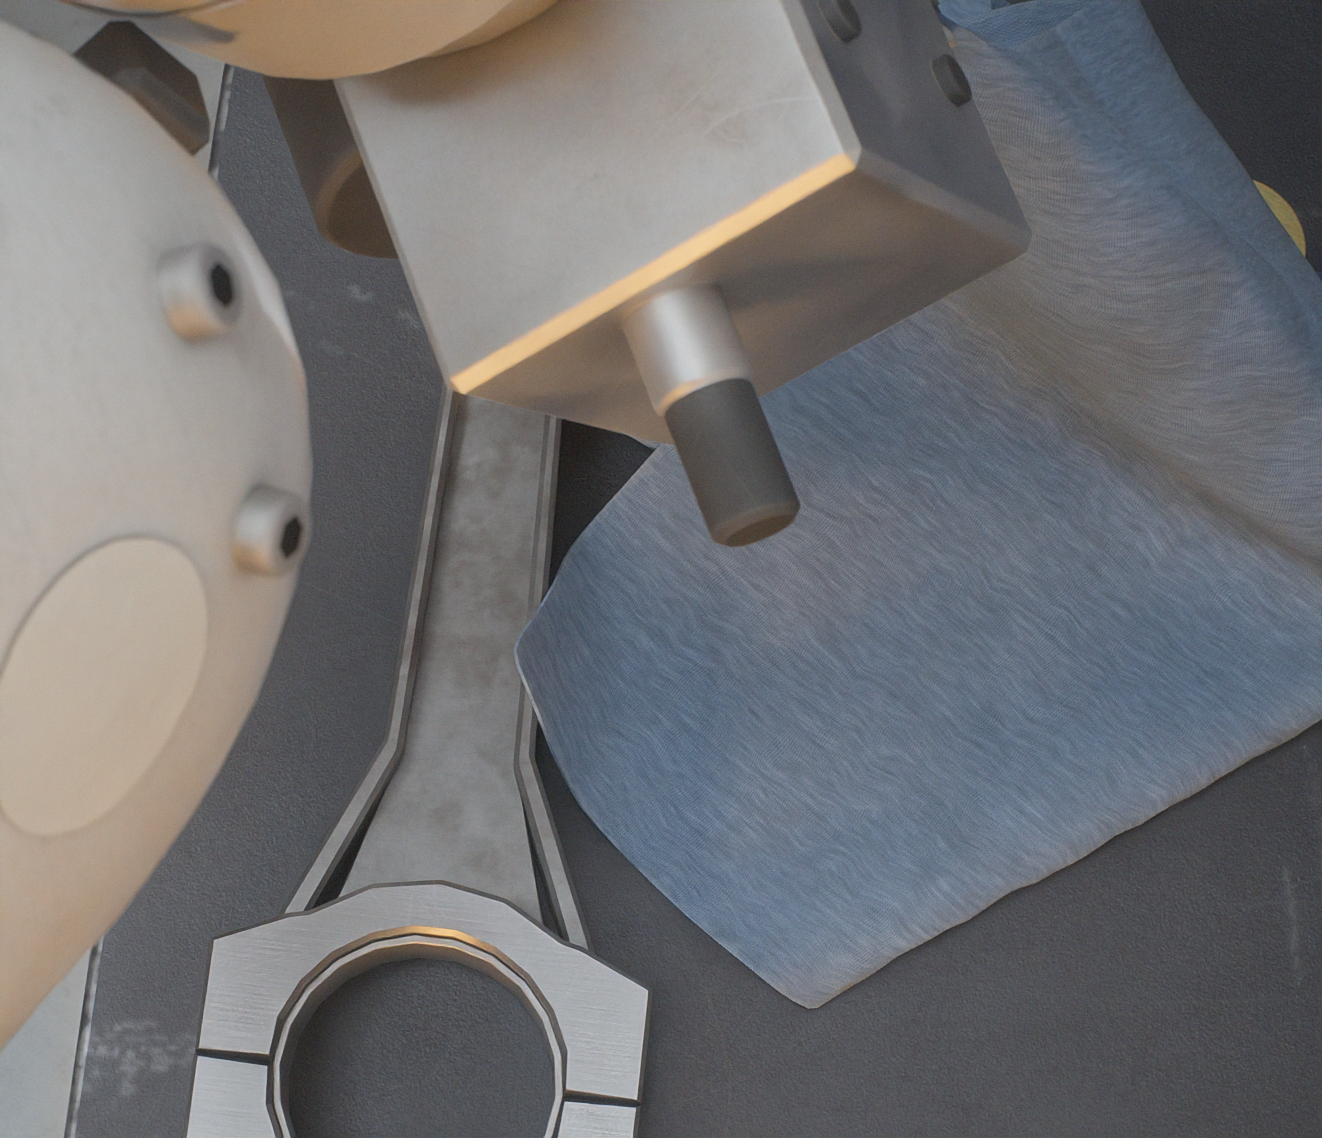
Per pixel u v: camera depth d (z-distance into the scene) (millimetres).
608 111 297
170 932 533
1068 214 445
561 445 551
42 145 179
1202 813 533
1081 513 535
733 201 290
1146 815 523
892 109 299
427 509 528
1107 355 475
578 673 531
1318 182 559
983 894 520
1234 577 532
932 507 535
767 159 288
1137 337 468
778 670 538
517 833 521
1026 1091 523
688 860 532
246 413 192
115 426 180
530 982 506
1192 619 532
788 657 538
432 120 309
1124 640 531
